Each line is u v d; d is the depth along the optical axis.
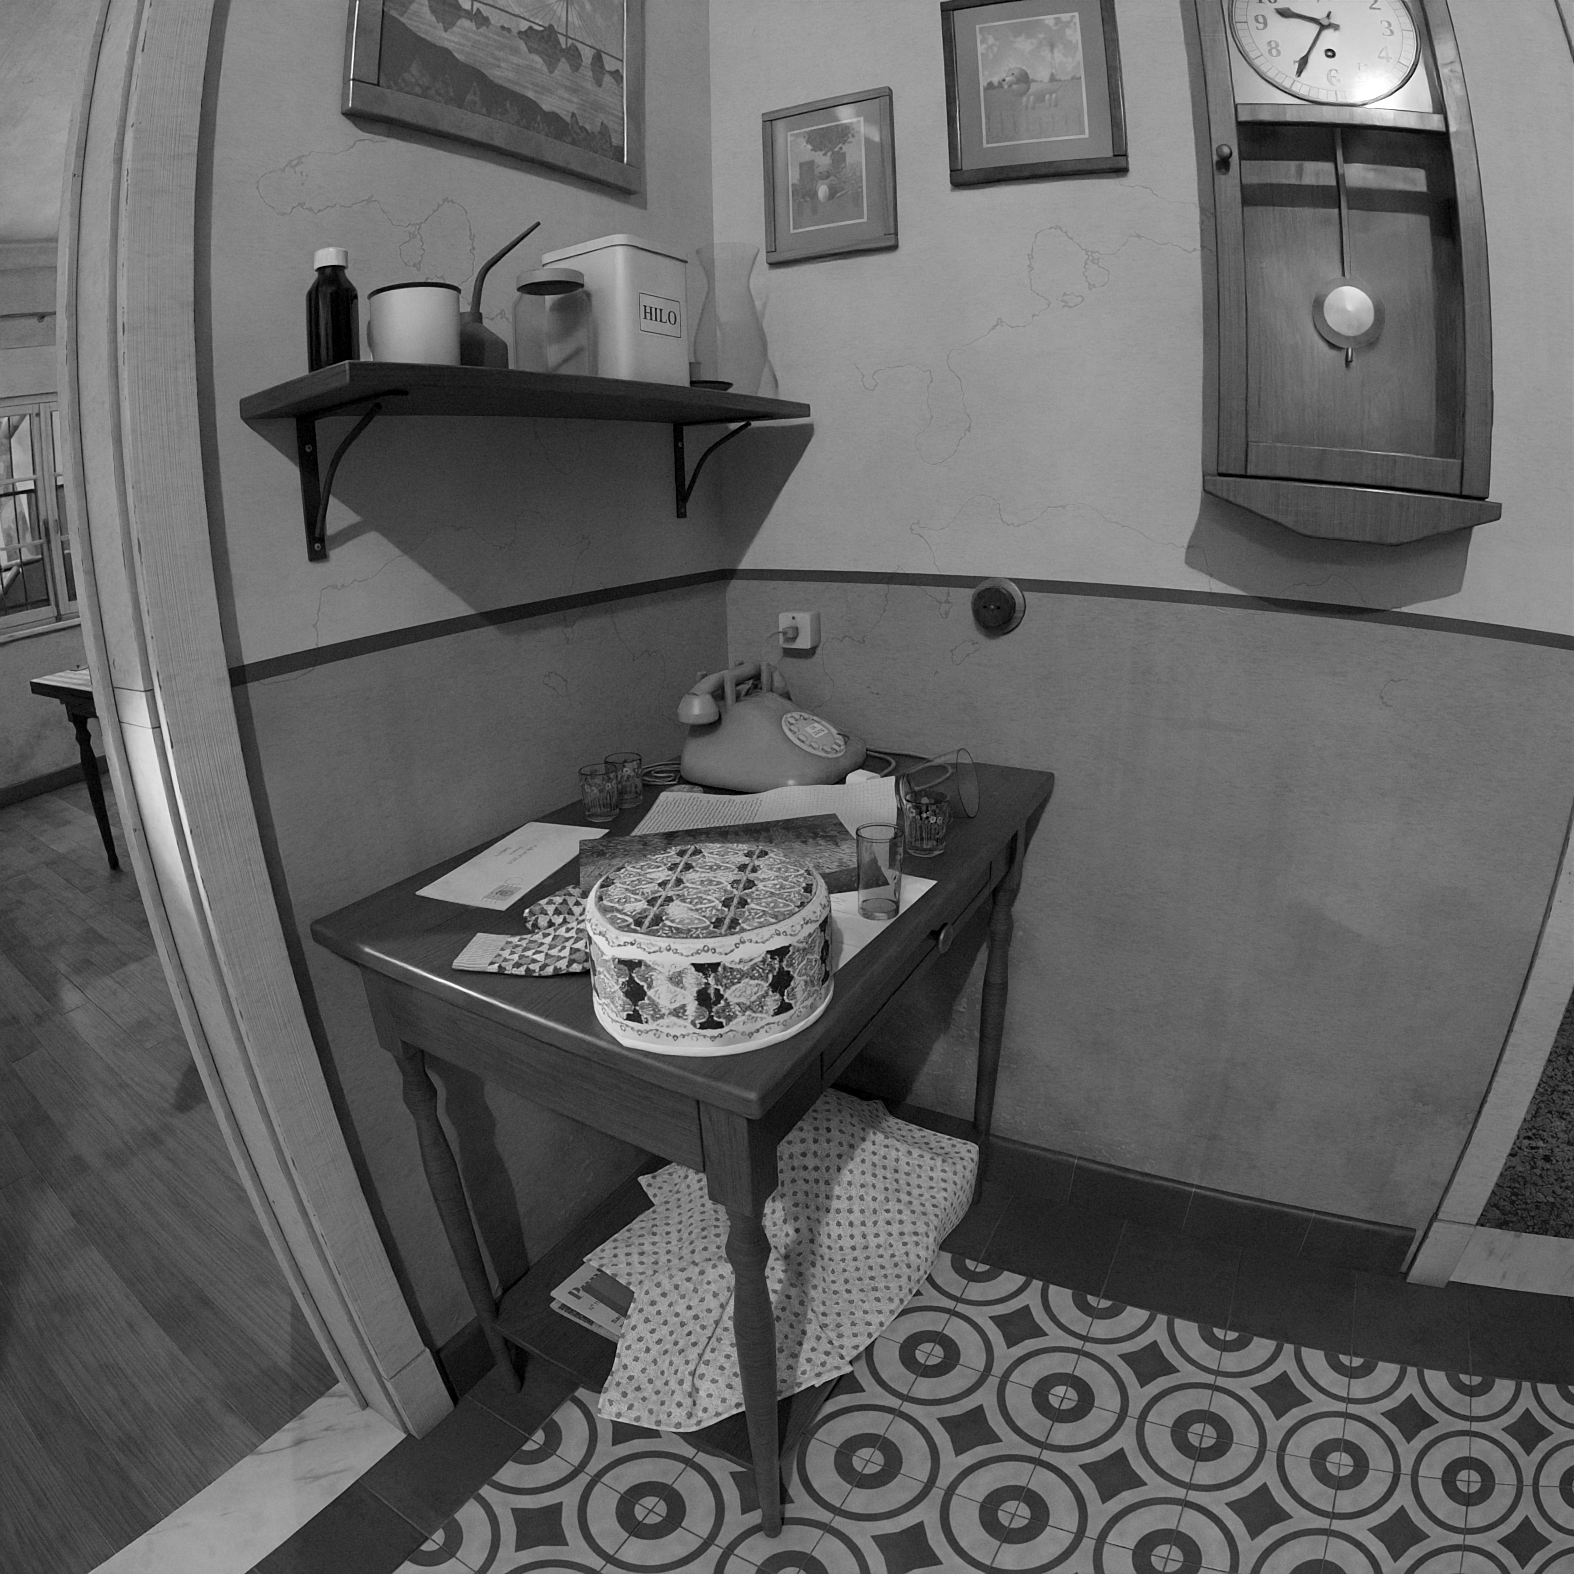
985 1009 1.300
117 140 0.498
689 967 0.595
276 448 0.723
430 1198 1.016
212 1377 1.024
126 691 0.677
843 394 1.211
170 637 0.654
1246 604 1.036
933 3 0.947
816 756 1.150
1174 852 1.178
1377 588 0.948
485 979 0.719
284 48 0.594
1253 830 1.114
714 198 1.200
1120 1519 0.859
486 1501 0.907
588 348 0.913
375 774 0.889
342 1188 0.875
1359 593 0.961
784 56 1.070
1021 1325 1.182
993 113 0.964
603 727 1.202
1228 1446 0.933
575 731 1.154
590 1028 0.651
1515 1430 0.815
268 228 0.653
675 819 1.070
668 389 0.930
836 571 1.303
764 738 1.149
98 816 2.825
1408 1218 1.129
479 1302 1.002
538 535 1.040
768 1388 0.760
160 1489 0.819
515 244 0.744
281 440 0.726
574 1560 0.838
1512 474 0.821
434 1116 0.912
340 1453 0.945
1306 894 1.099
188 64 0.509
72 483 0.621
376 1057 0.929
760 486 1.320
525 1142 1.164
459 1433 1.004
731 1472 0.971
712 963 0.595
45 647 3.759
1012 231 1.023
